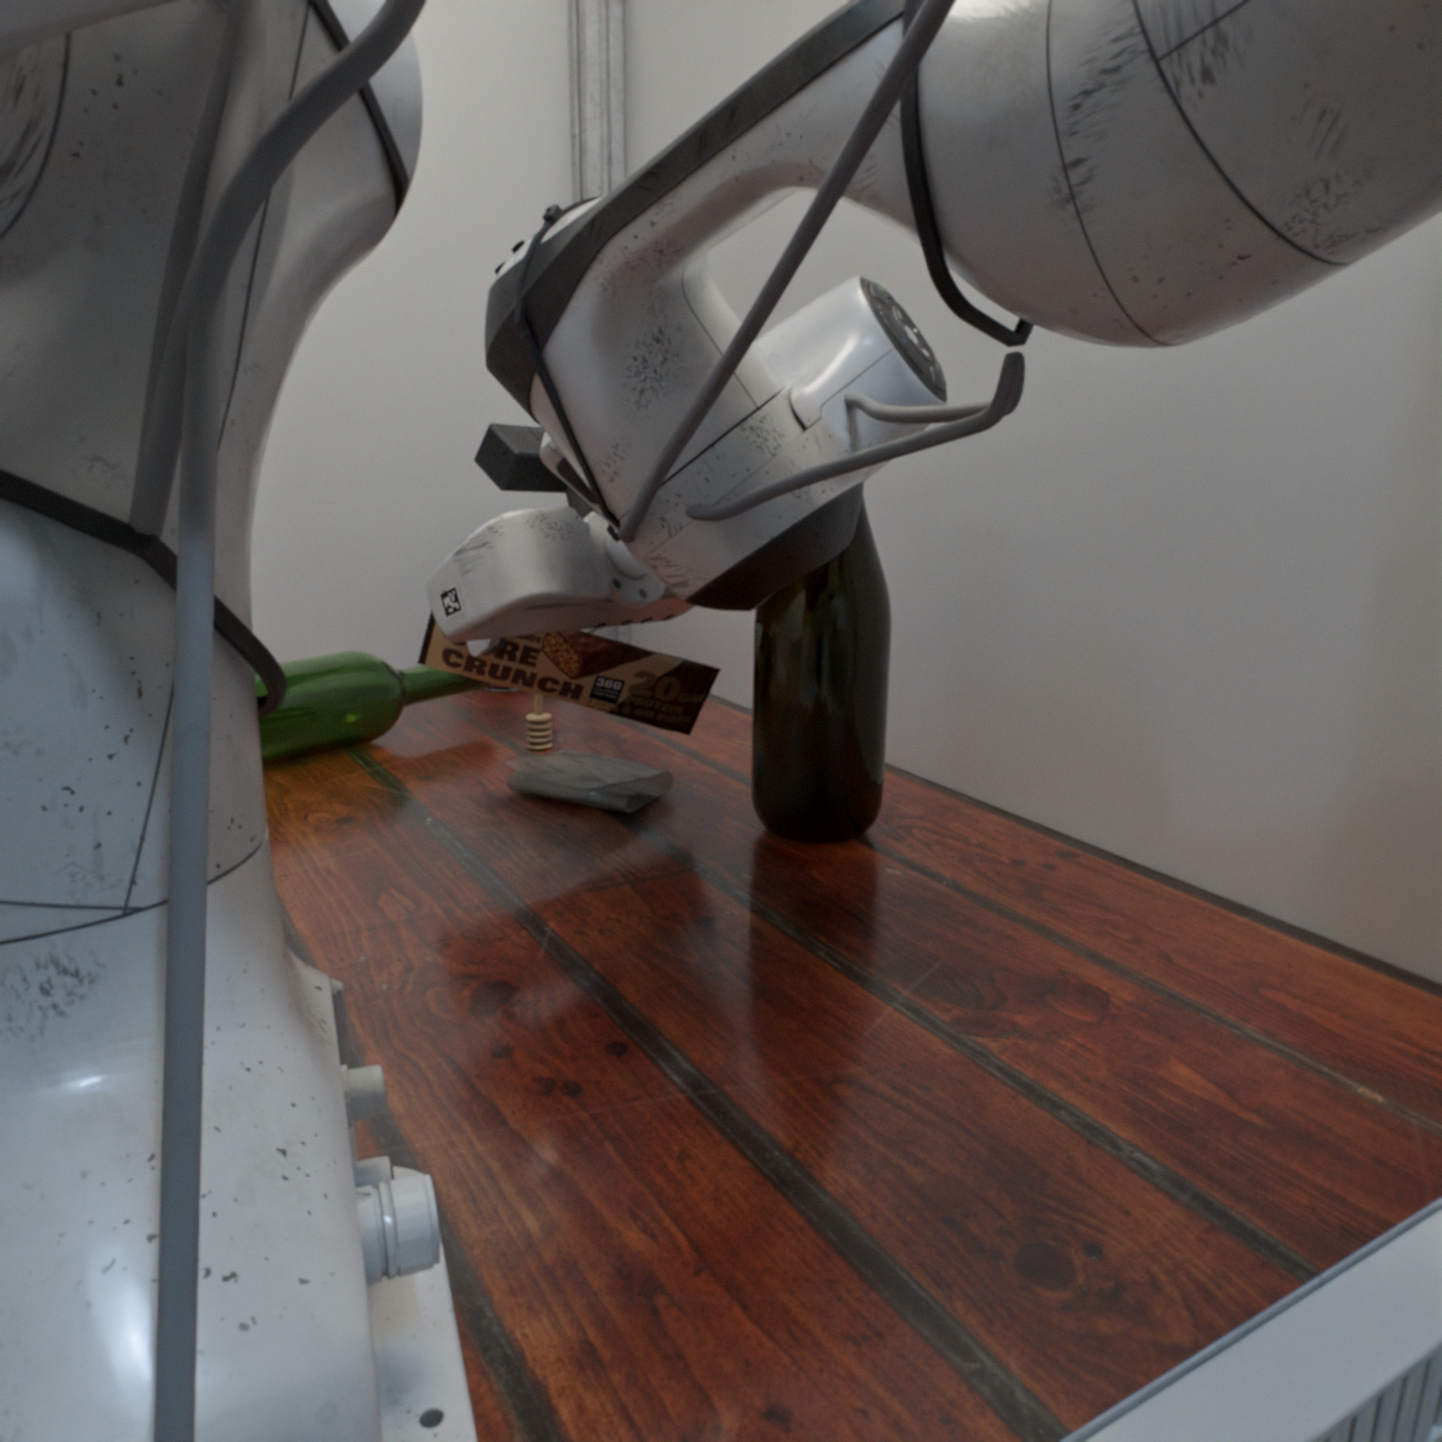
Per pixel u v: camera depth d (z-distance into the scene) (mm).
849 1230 354
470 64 1019
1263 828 582
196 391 210
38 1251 216
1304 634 550
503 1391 294
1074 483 660
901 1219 359
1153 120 262
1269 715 571
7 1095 231
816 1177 379
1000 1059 450
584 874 632
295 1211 244
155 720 245
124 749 240
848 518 495
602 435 455
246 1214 236
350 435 1037
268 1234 236
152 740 245
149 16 224
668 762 844
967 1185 375
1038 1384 297
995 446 710
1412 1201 369
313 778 798
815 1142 397
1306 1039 467
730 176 366
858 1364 303
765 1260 341
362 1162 321
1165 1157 391
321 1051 293
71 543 226
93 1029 242
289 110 208
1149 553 621
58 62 213
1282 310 539
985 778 755
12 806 227
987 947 548
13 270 246
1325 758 548
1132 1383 298
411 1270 277
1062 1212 363
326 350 1010
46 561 223
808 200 841
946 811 742
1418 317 487
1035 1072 442
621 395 445
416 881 620
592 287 428
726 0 899
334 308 1005
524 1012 483
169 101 233
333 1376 226
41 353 247
